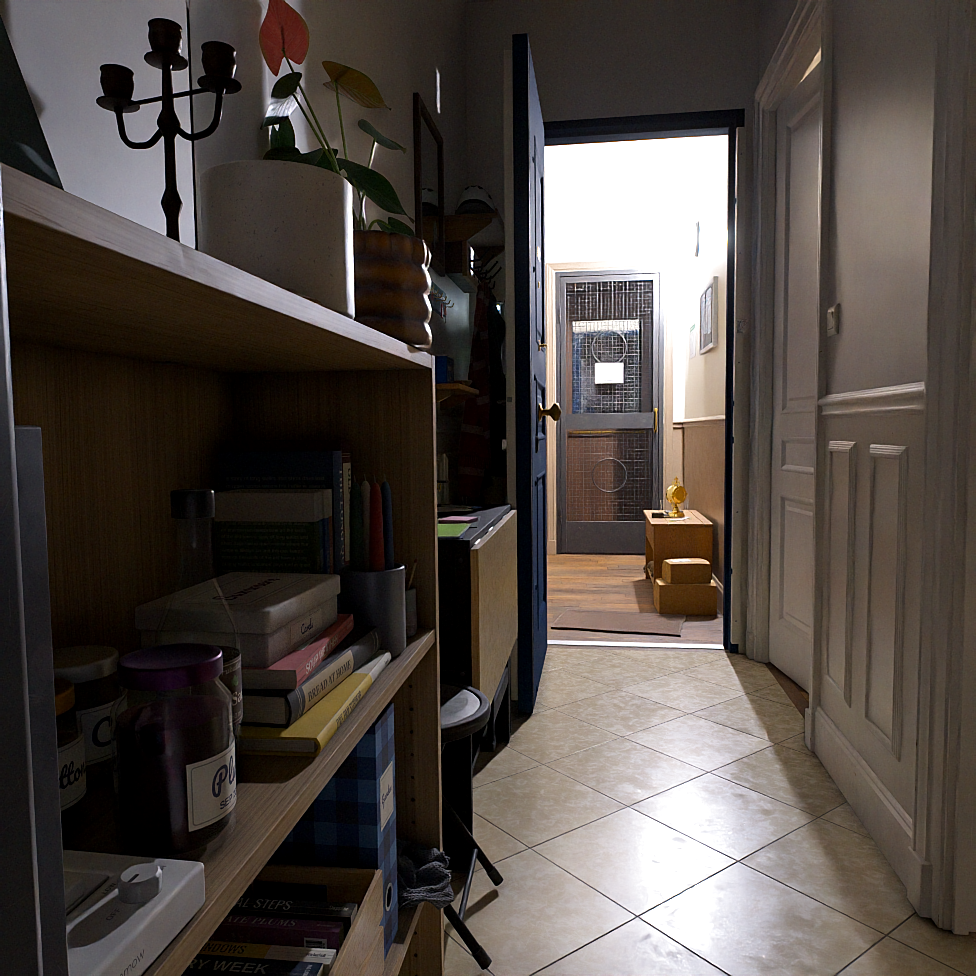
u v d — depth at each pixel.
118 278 0.418
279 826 0.545
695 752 2.397
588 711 2.755
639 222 5.970
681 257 5.945
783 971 1.428
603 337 7.135
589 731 2.573
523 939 1.526
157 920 0.399
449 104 3.037
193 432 0.983
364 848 0.853
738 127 3.258
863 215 1.991
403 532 1.069
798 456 2.985
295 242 0.660
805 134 2.873
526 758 2.367
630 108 3.345
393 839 0.911
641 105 3.338
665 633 3.751
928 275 1.545
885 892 1.666
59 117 0.827
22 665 0.135
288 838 0.866
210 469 1.026
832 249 2.252
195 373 0.988
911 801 1.693
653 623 3.963
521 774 2.257
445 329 2.949
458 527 1.871
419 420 1.055
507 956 1.477
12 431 0.134
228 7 0.929
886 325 1.834
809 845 1.857
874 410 1.877
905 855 1.686
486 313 2.963
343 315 0.703
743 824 1.959
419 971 1.111
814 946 1.496
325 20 1.643
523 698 2.720
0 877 0.130
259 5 0.956
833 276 2.243
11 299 0.478
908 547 1.707
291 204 0.657
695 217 5.340
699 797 2.104
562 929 1.555
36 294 0.463
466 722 1.452
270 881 0.855
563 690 2.980
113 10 0.920
